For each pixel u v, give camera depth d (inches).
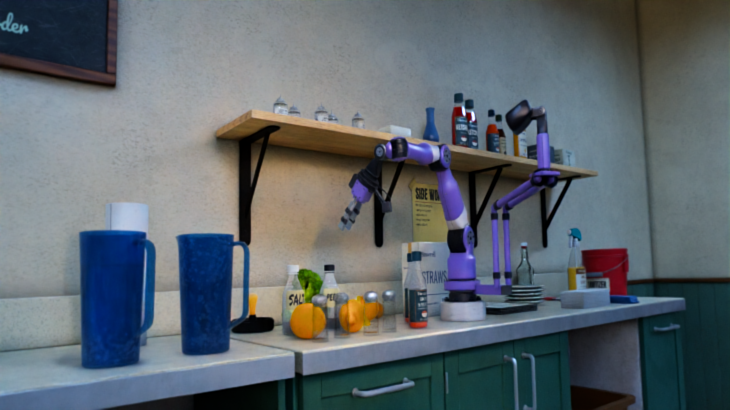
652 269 137.81
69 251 55.36
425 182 88.46
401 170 85.32
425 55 90.87
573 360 93.42
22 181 53.29
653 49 139.88
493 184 91.57
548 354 68.33
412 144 61.72
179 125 63.60
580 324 71.49
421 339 53.20
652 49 140.09
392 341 50.85
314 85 76.16
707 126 128.93
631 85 138.49
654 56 139.61
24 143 53.65
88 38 57.60
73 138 56.43
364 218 79.90
